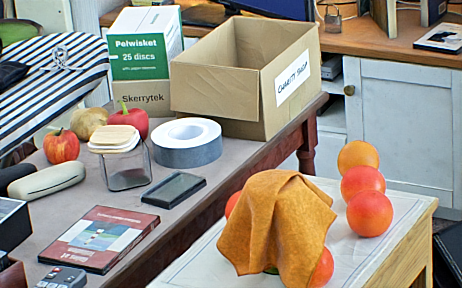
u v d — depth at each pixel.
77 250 2.056
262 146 2.391
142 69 2.518
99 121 2.465
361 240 2.027
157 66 2.510
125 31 2.497
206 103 2.408
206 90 2.401
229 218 1.946
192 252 2.042
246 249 1.966
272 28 2.599
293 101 2.487
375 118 3.441
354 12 3.614
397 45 3.341
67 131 2.378
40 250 2.096
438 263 3.009
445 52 3.254
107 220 2.143
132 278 2.108
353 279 1.919
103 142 2.256
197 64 2.398
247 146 2.395
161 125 2.413
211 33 2.559
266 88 2.370
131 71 2.524
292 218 1.870
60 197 2.270
